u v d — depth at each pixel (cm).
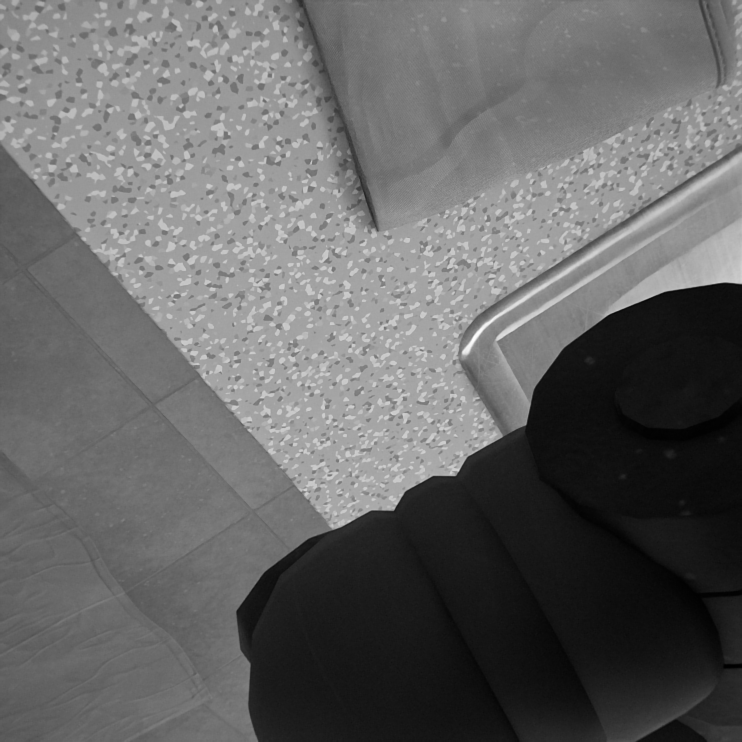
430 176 46.3
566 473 5.3
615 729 5.4
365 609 5.2
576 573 5.1
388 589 5.3
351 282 50.2
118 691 212.9
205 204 45.2
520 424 59.4
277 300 49.3
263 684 5.4
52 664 201.9
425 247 50.6
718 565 5.1
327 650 5.2
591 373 5.7
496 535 5.3
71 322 161.1
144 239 45.1
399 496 59.9
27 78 39.6
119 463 179.9
